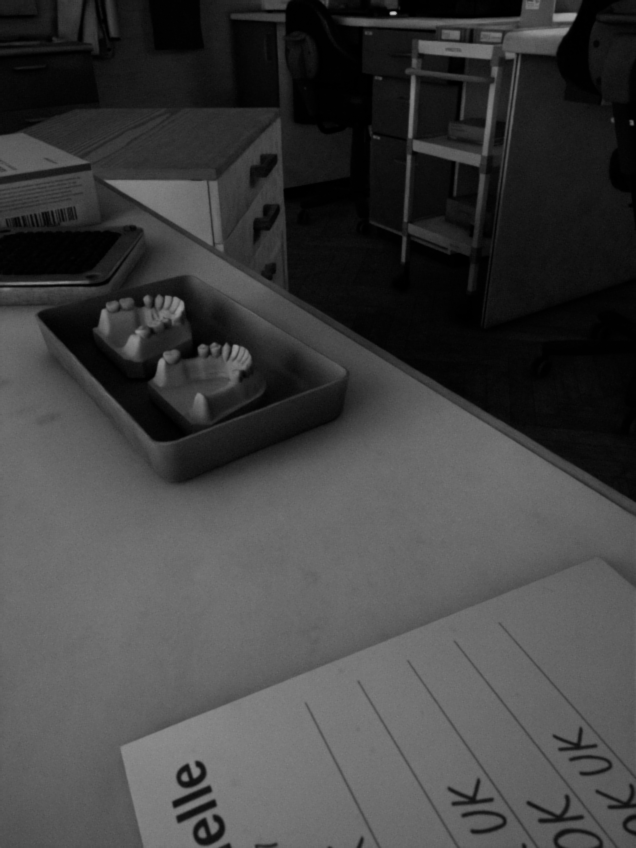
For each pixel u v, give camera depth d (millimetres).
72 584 300
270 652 268
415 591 293
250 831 205
